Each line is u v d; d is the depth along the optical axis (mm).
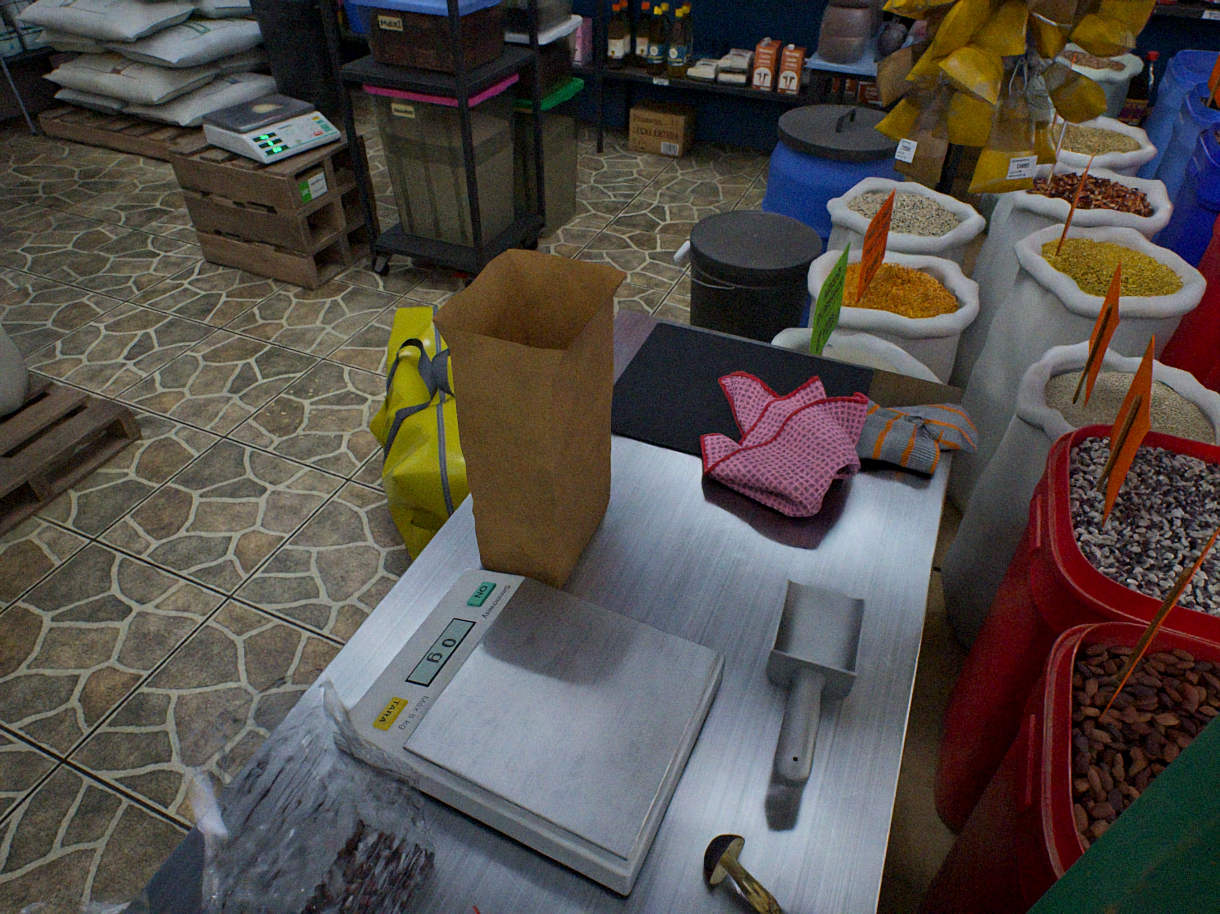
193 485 2166
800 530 755
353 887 492
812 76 2547
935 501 787
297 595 1883
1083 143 2130
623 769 525
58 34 3890
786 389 922
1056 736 783
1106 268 1570
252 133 2724
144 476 2191
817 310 1264
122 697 1673
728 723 601
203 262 3133
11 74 4322
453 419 1856
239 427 2357
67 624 1813
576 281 631
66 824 1472
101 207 3510
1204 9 2804
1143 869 339
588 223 3438
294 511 2094
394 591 694
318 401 2457
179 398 2461
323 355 2649
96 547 1991
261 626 1814
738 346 989
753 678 631
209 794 1517
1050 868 691
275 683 1702
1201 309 1834
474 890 510
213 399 2459
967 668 1364
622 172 3877
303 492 2149
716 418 879
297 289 2980
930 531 756
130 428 2273
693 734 561
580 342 577
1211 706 802
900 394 922
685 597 692
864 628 669
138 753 1579
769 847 532
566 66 3047
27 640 1779
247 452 2272
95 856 1429
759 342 1002
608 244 3288
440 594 692
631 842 489
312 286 2950
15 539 2009
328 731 593
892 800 558
